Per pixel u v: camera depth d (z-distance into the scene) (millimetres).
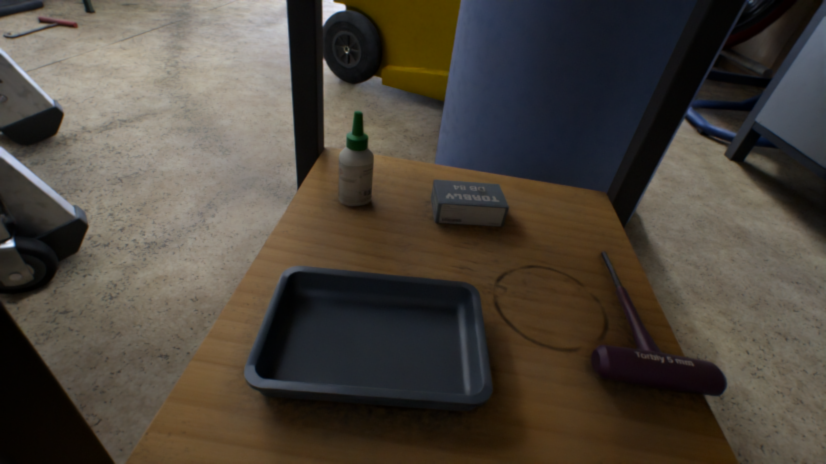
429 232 460
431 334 345
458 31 763
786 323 691
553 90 641
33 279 532
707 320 671
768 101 1094
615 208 569
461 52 748
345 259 408
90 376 466
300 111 525
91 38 1303
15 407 173
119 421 433
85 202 695
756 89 1953
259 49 1449
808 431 535
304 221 446
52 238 557
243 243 668
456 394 282
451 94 807
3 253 493
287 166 869
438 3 1095
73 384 457
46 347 487
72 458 208
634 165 529
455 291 366
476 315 340
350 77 1275
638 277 447
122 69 1150
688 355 607
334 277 356
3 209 511
